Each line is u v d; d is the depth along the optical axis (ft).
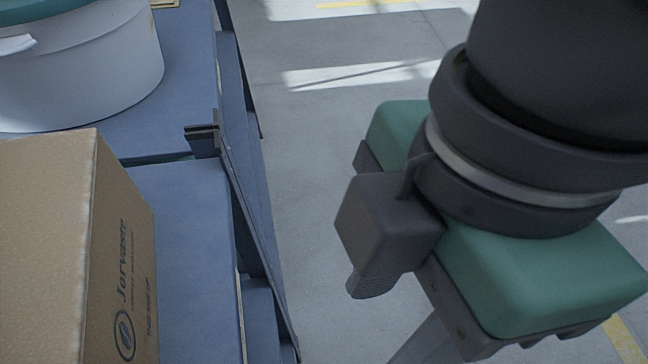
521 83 0.405
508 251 0.500
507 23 0.426
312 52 7.894
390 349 4.541
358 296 0.971
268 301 2.996
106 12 1.900
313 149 6.353
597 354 4.524
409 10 8.851
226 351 1.520
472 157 0.463
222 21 5.060
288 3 8.995
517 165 0.430
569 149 0.407
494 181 0.468
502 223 0.499
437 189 0.515
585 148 0.441
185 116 2.283
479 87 0.450
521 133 0.411
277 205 5.706
